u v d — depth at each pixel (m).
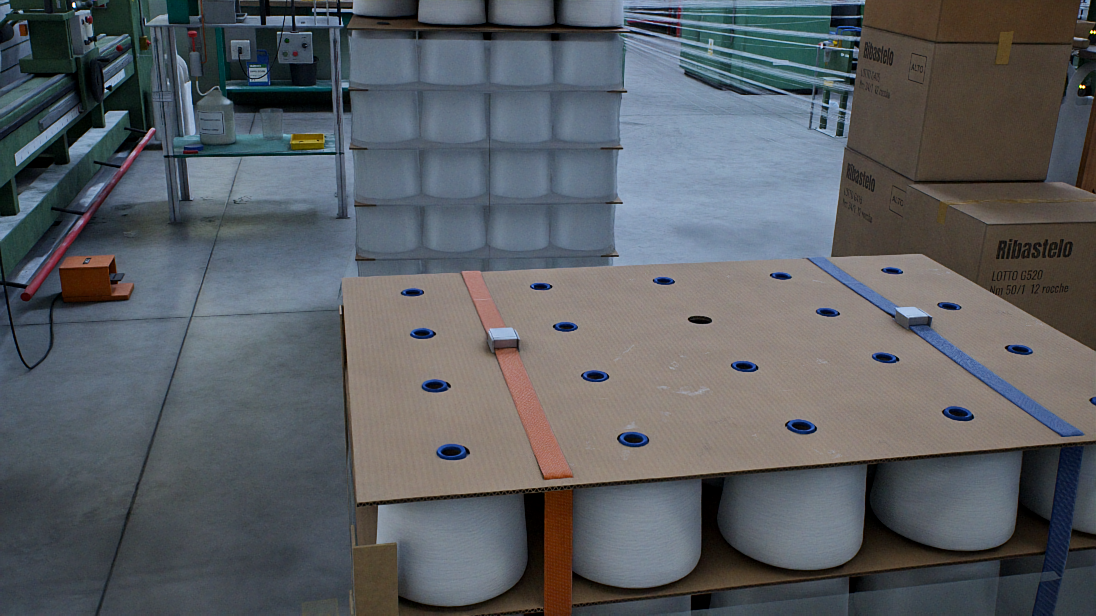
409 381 1.493
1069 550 1.434
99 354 3.613
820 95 9.658
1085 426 1.409
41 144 4.275
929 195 3.478
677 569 1.316
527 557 1.348
